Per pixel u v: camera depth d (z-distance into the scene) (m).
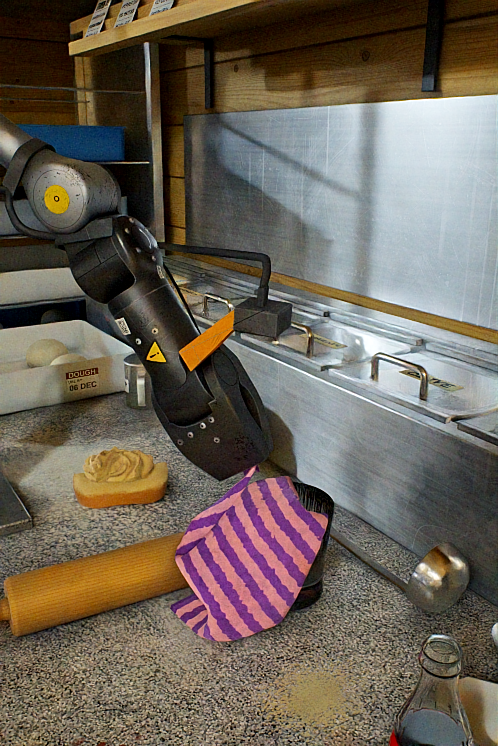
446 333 0.980
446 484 0.726
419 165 1.023
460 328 1.017
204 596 0.641
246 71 1.359
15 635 0.634
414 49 1.003
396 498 0.796
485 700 0.555
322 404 0.885
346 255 1.192
